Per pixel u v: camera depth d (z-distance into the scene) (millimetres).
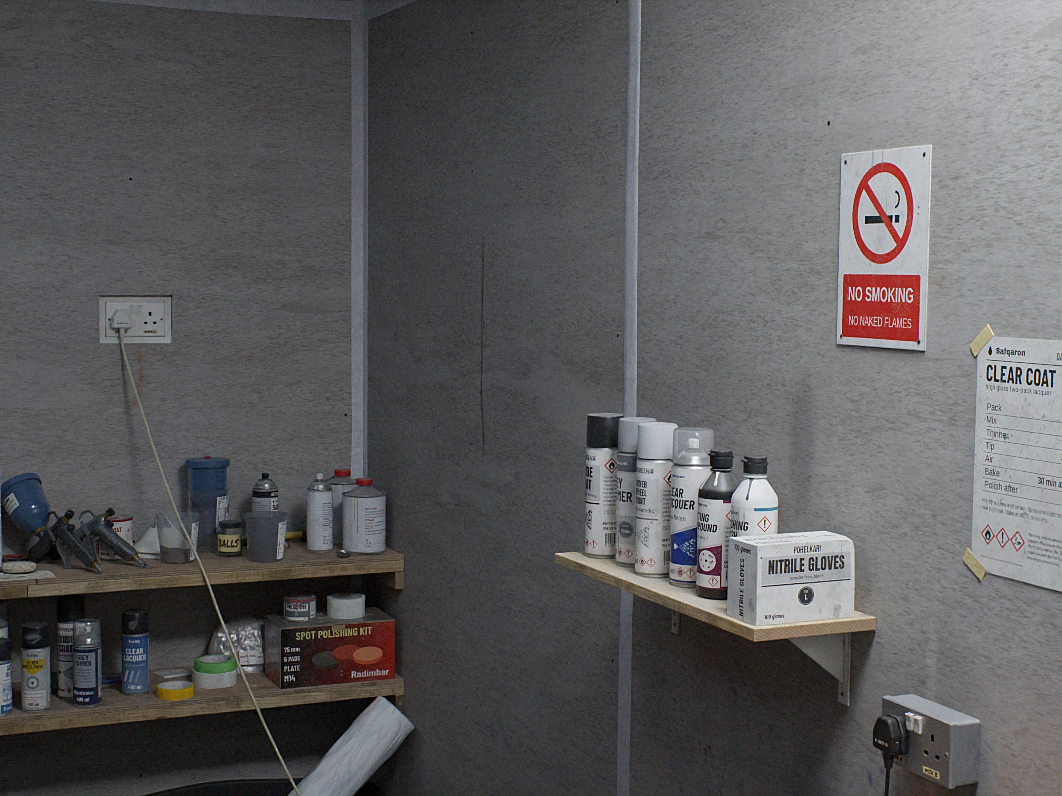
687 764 2766
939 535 2140
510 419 3418
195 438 4126
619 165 2941
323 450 4267
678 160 2745
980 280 2054
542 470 3277
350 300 4266
